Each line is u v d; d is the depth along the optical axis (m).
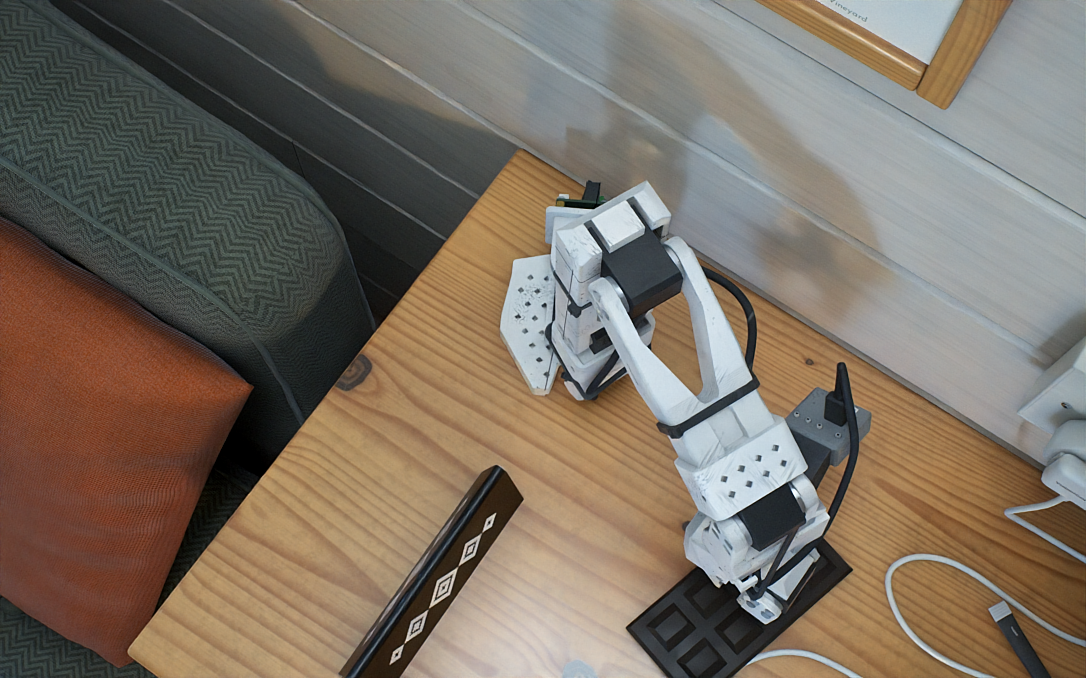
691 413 0.698
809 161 0.766
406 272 1.447
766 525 0.709
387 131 1.127
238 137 0.968
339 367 1.104
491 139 1.011
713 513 0.701
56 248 1.026
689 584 0.883
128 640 1.209
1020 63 0.593
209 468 1.053
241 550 0.894
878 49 0.619
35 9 0.989
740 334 0.942
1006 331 0.798
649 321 0.827
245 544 0.896
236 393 0.975
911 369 0.911
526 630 0.880
